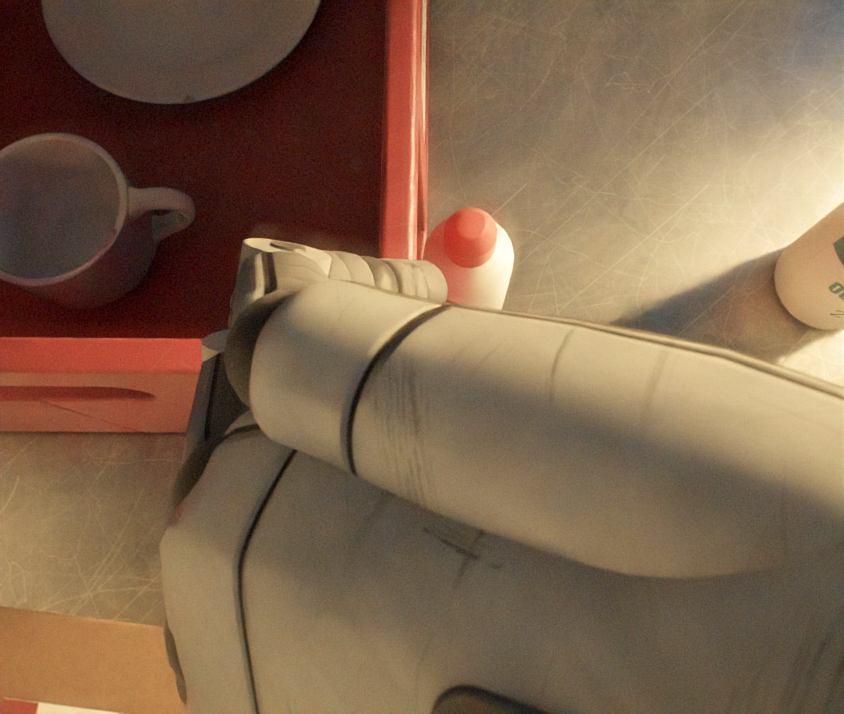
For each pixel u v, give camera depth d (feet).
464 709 0.194
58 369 0.777
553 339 0.216
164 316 1.330
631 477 0.186
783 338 1.340
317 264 0.362
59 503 1.291
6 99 1.446
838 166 1.421
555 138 1.447
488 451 0.204
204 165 1.403
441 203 1.417
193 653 0.276
